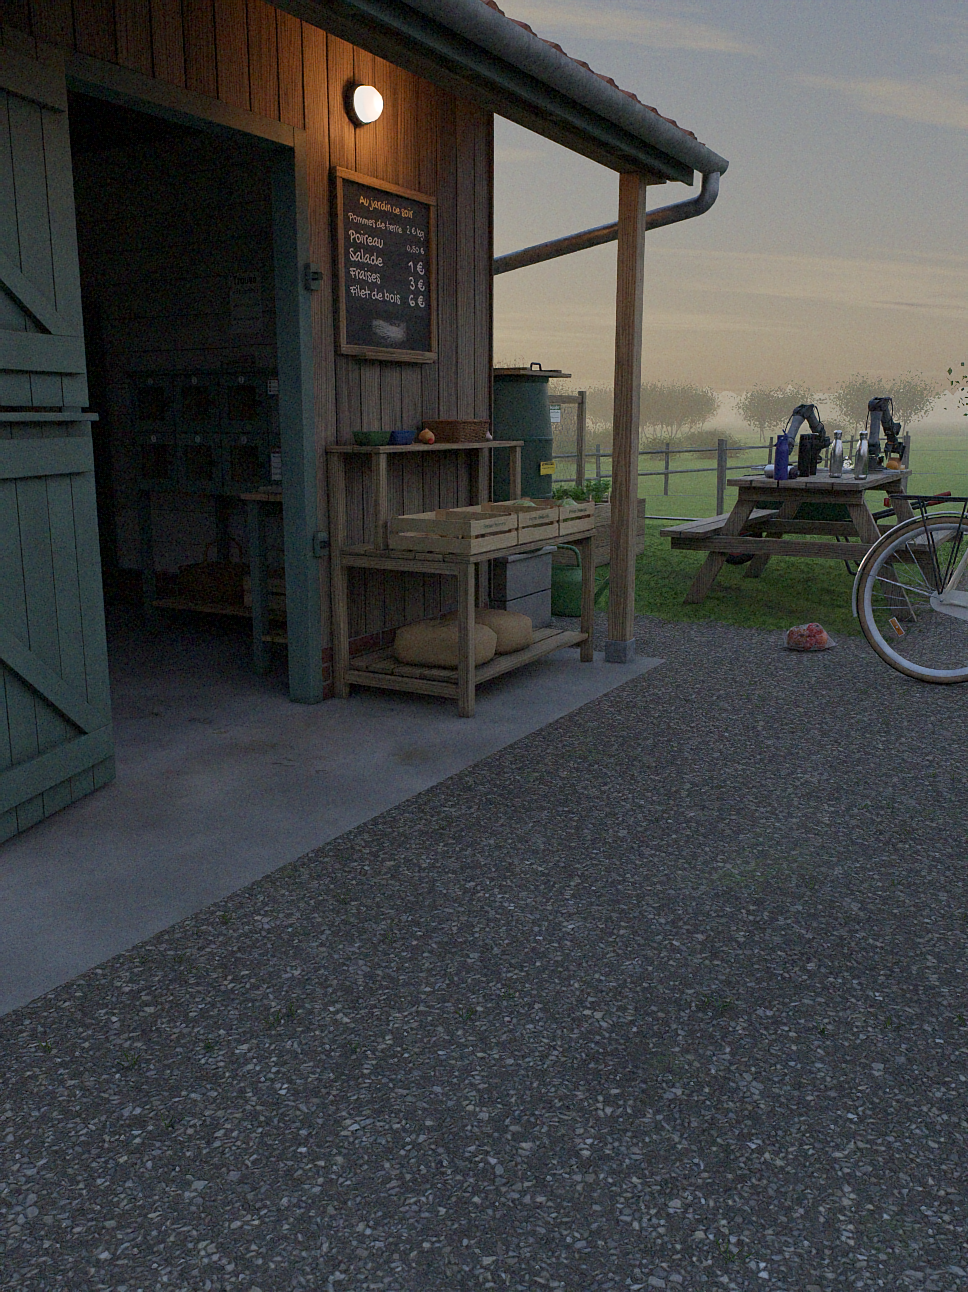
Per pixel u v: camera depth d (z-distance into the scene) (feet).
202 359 19.284
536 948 7.578
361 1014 6.743
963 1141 5.564
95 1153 5.472
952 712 13.611
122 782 10.966
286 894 8.432
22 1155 5.457
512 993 6.988
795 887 8.560
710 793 10.690
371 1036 6.504
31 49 9.148
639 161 14.802
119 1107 5.836
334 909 8.176
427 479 15.716
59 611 9.850
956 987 7.063
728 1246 4.860
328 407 13.590
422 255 14.962
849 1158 5.436
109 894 8.401
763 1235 4.925
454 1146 5.525
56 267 9.602
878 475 21.277
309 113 12.729
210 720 13.198
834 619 19.826
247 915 8.078
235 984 7.098
